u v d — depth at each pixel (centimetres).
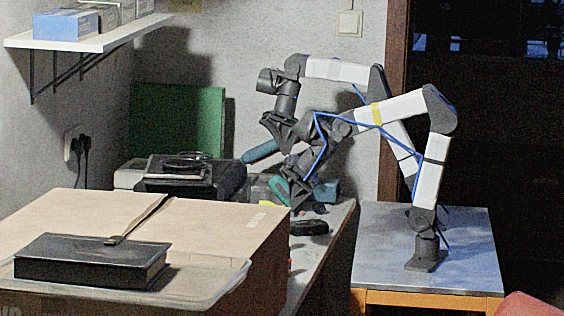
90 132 433.8
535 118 628.4
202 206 346.5
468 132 634.4
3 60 359.3
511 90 627.9
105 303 275.8
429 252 383.5
